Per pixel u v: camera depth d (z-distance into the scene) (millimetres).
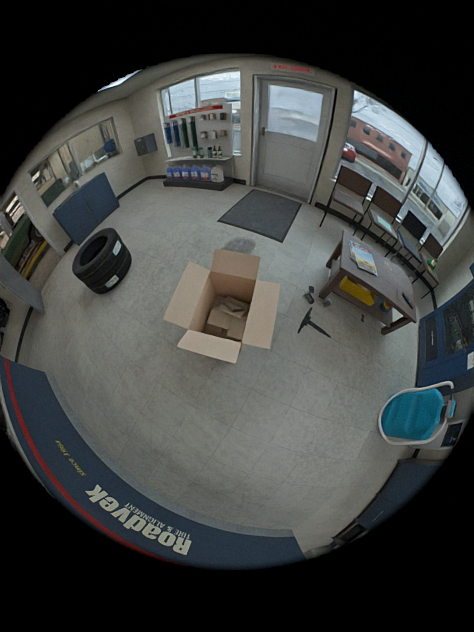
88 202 1493
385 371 991
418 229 919
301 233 1625
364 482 510
